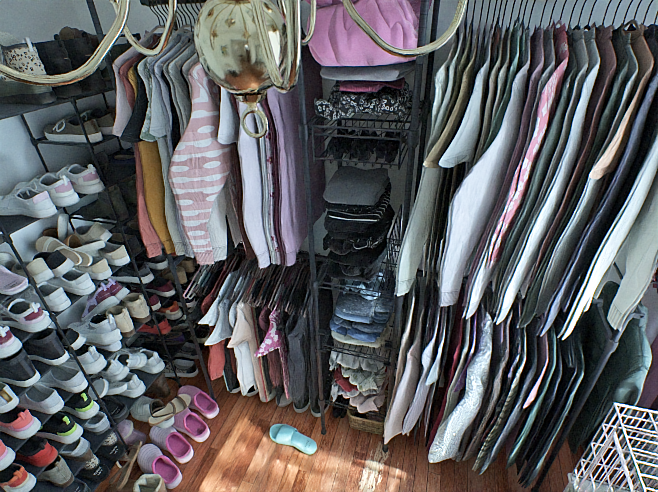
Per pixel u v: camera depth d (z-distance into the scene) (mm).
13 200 1275
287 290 1569
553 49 863
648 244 933
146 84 1146
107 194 1516
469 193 948
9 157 1444
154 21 1528
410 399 1548
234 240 1444
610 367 1286
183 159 1163
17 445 1312
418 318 1924
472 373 1313
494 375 1421
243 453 1835
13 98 1256
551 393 1304
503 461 1765
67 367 1510
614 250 964
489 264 1047
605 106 878
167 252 1448
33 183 1351
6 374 1294
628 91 799
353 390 1696
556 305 1033
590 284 988
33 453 1374
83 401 1535
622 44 836
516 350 1311
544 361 1275
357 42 881
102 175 1479
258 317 1661
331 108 1052
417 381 1511
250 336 1668
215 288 1616
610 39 863
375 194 1185
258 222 1293
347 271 1332
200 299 1620
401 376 1475
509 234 994
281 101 1112
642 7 1079
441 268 1075
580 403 1311
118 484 1658
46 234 1588
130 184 1632
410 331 1516
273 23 369
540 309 1097
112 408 1762
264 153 1176
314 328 1643
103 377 1803
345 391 1709
